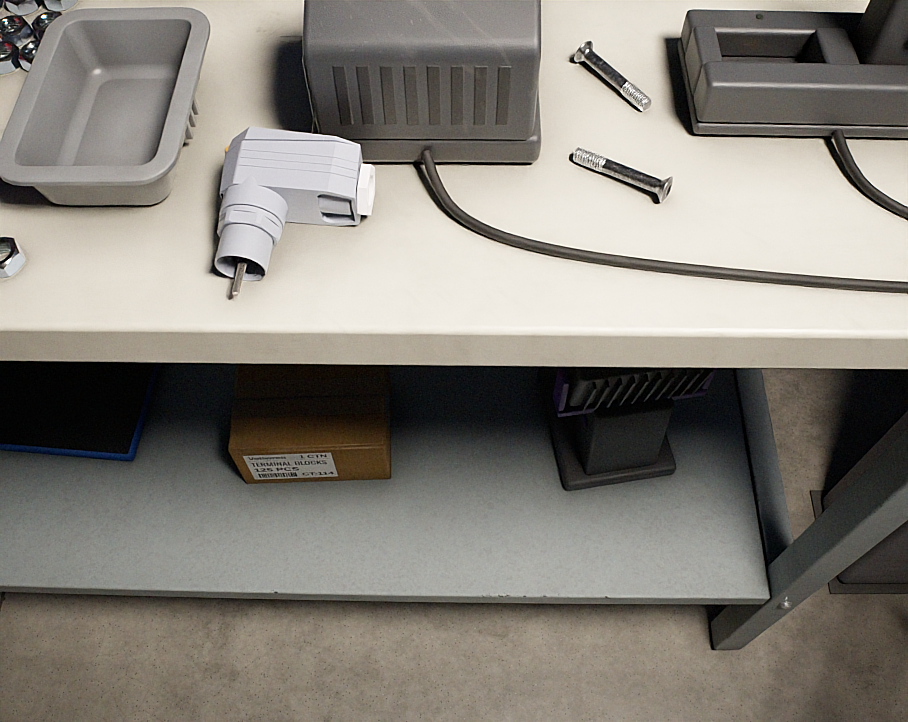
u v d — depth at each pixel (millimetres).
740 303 446
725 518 1032
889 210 478
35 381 1118
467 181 491
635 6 570
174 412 1111
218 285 455
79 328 444
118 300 451
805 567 886
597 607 1255
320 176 446
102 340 452
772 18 513
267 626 1244
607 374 852
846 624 1237
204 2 576
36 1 570
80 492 1055
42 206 485
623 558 1008
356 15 426
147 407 1104
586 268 459
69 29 509
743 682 1198
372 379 1019
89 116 516
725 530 1024
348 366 1029
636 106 517
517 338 444
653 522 1030
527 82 440
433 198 484
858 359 457
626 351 453
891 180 490
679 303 447
